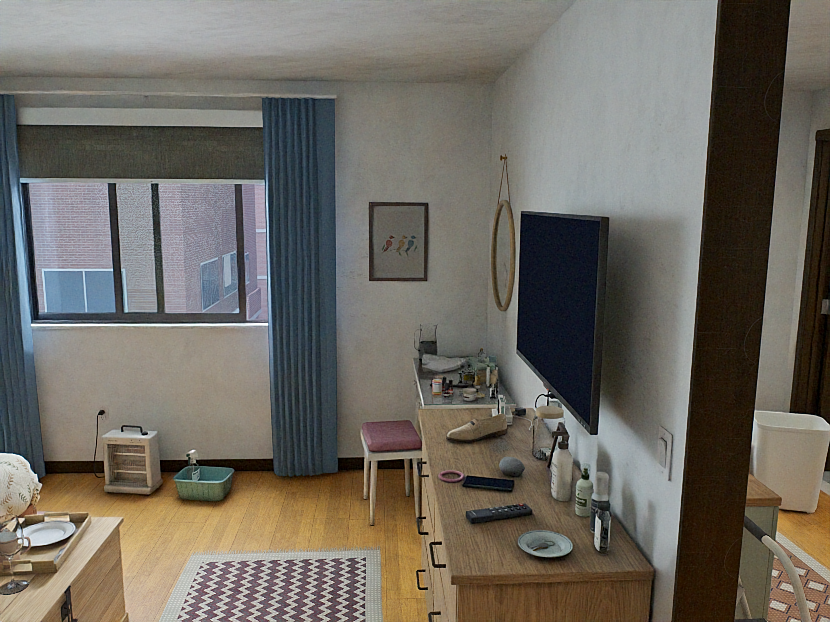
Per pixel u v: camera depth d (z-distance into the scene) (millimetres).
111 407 4242
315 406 4138
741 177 1395
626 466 1890
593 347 1751
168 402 4258
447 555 1719
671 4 1591
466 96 4066
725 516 1518
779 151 4234
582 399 1843
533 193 3011
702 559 1532
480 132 4105
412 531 3576
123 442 3946
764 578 2187
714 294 1432
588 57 2221
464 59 3356
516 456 2390
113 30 2816
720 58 1354
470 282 4250
